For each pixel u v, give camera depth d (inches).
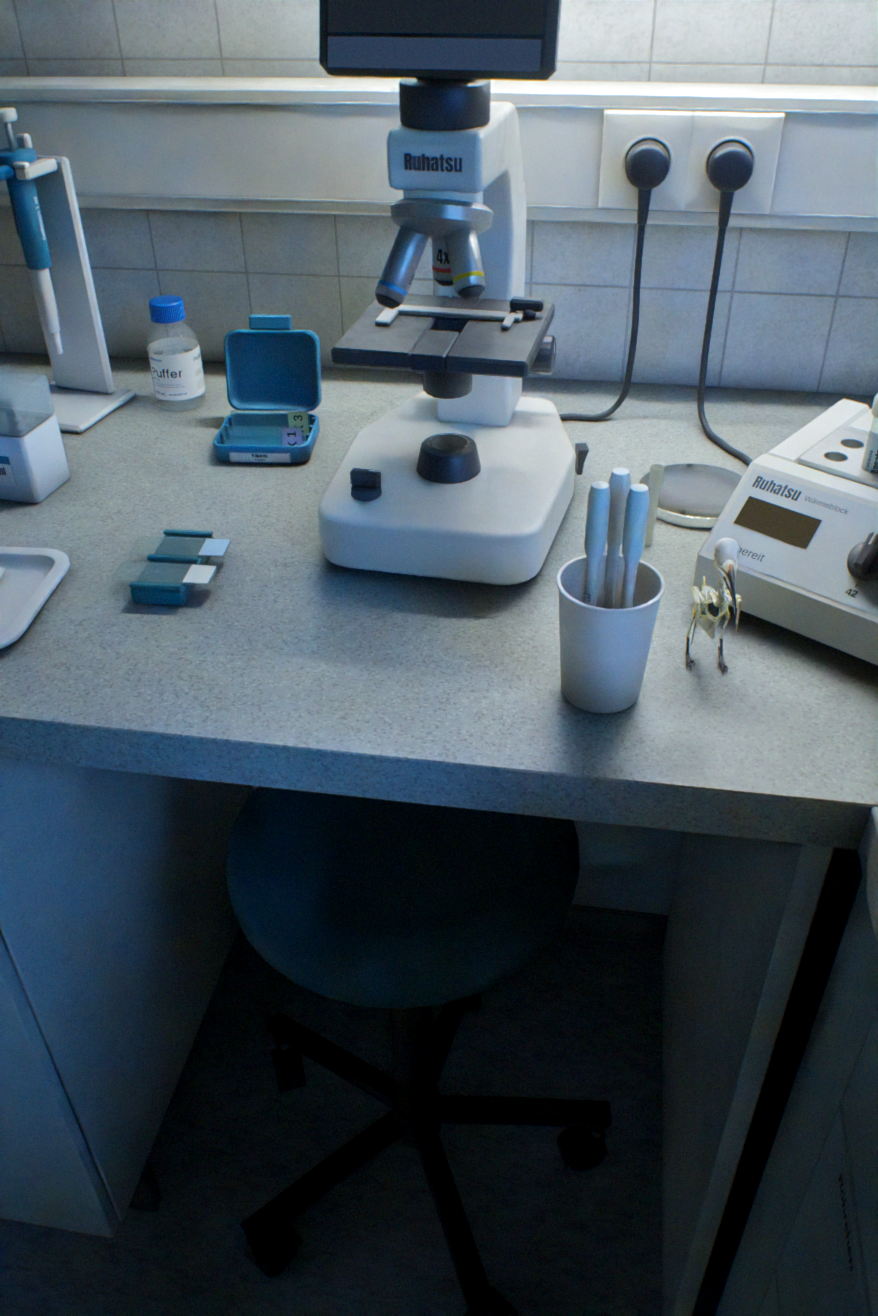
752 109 35.41
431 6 24.96
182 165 39.56
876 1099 24.37
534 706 27.04
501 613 30.43
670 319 42.17
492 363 28.35
